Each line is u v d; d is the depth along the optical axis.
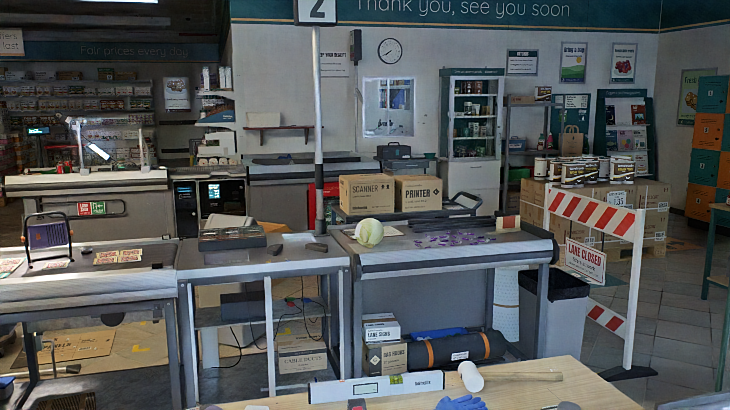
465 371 1.677
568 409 1.128
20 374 3.279
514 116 7.368
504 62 7.186
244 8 6.243
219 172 5.418
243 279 2.585
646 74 7.766
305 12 2.834
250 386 2.891
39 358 3.523
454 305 3.569
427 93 6.998
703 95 6.502
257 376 2.993
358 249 2.818
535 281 3.497
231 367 3.094
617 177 5.454
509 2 7.033
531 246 2.873
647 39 7.664
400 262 2.690
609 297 4.519
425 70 6.935
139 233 5.178
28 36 11.377
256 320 2.930
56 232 2.607
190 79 13.837
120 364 3.453
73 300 2.344
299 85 6.574
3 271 2.467
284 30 6.412
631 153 7.740
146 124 13.356
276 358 3.196
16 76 12.514
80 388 2.884
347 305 2.707
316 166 3.029
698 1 7.031
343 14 6.535
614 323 3.313
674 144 7.548
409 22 6.754
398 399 1.617
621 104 7.697
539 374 1.699
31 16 9.148
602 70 7.576
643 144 7.774
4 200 8.464
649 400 3.003
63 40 12.966
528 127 7.451
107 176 4.984
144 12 10.592
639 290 4.673
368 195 3.481
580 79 7.512
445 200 3.937
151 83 13.568
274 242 2.965
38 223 4.941
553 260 2.908
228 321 2.919
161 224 5.213
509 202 7.192
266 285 2.579
